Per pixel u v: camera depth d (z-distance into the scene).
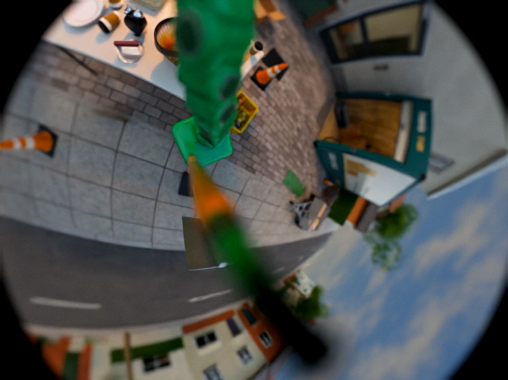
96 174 0.523
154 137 0.814
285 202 2.782
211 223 0.102
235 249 0.077
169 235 1.394
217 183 1.525
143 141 0.759
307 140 2.200
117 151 0.615
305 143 2.205
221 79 0.119
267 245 3.393
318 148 2.428
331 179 3.845
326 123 2.306
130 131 0.627
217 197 0.131
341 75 1.526
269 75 0.905
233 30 0.055
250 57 0.411
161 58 0.209
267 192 2.214
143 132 0.719
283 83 1.248
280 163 2.049
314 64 1.249
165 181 1.091
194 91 0.146
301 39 0.835
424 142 0.586
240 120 1.119
